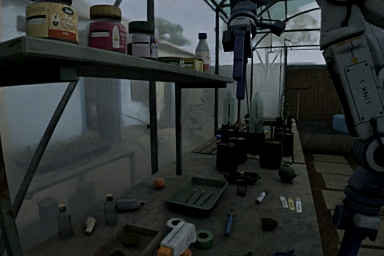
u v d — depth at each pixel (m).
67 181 0.826
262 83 4.714
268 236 0.674
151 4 1.204
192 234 0.363
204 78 0.715
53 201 0.771
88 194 0.926
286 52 4.411
